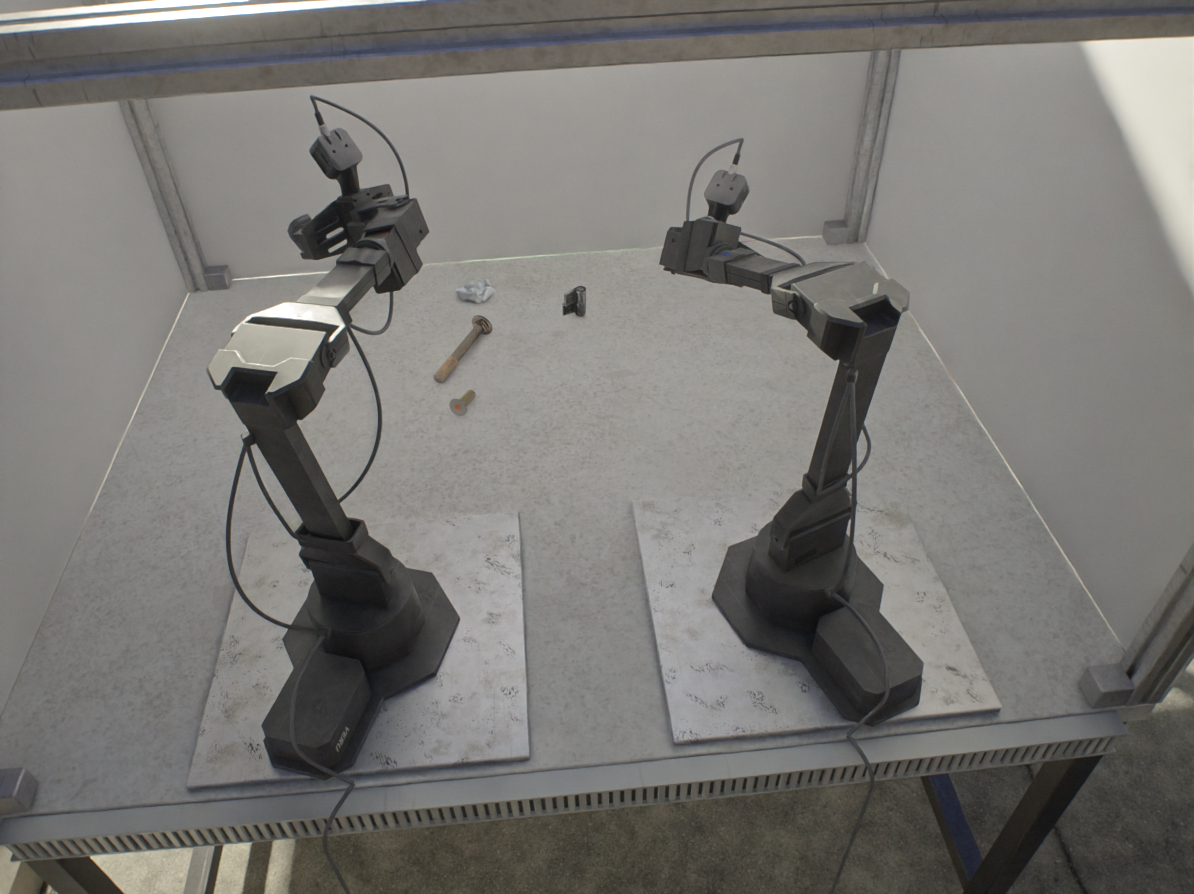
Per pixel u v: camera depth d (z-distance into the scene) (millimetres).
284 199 1694
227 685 1071
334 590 1053
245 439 829
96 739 1032
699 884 1681
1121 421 1050
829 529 1058
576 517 1275
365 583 1029
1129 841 1707
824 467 940
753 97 1644
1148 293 983
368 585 1030
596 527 1260
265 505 1313
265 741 1004
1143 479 1019
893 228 1675
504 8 468
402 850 1747
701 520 1250
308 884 1702
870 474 1321
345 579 1033
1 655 1071
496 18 471
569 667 1089
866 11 493
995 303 1323
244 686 1070
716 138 1690
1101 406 1087
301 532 989
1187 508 949
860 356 849
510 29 484
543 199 1742
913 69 1526
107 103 1468
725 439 1389
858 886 1667
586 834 1760
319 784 984
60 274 1281
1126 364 1032
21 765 1009
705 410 1442
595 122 1650
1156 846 1697
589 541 1240
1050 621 1114
